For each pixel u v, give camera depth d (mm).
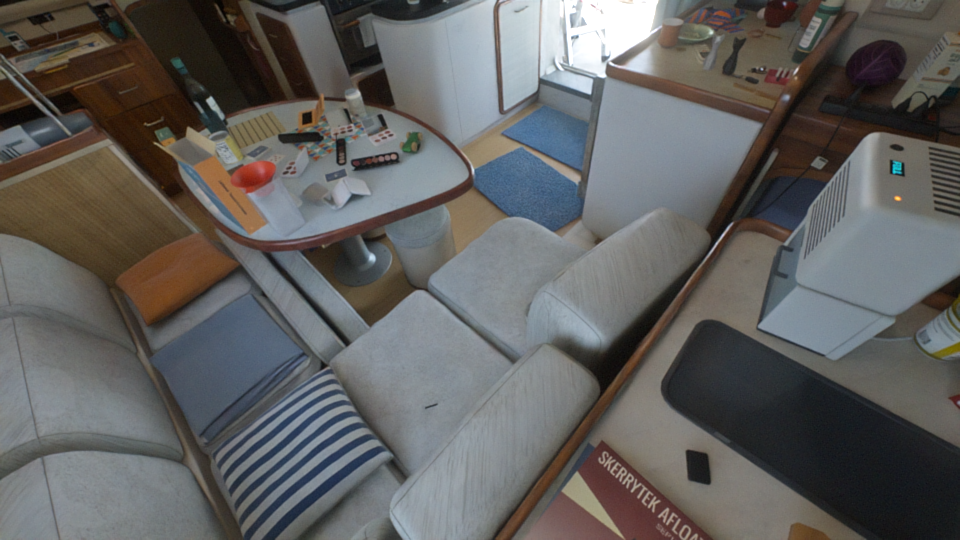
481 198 2384
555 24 2772
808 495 570
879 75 1172
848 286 586
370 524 696
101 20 2154
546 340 958
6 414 777
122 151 1465
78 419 833
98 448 852
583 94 2765
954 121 1110
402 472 1102
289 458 949
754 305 792
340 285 2005
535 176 2464
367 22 2555
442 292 1416
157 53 3189
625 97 1420
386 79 2902
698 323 767
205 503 941
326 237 1221
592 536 551
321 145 1578
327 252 2168
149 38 3109
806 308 654
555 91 2927
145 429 971
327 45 2483
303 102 1850
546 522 566
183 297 1375
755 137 1195
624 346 1022
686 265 911
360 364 1227
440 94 2316
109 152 1337
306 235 1238
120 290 1578
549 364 773
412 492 652
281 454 959
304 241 1209
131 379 1094
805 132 1200
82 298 1229
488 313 1326
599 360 888
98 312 1238
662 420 658
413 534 606
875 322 603
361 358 1241
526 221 1607
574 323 828
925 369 684
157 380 1256
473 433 698
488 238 1561
